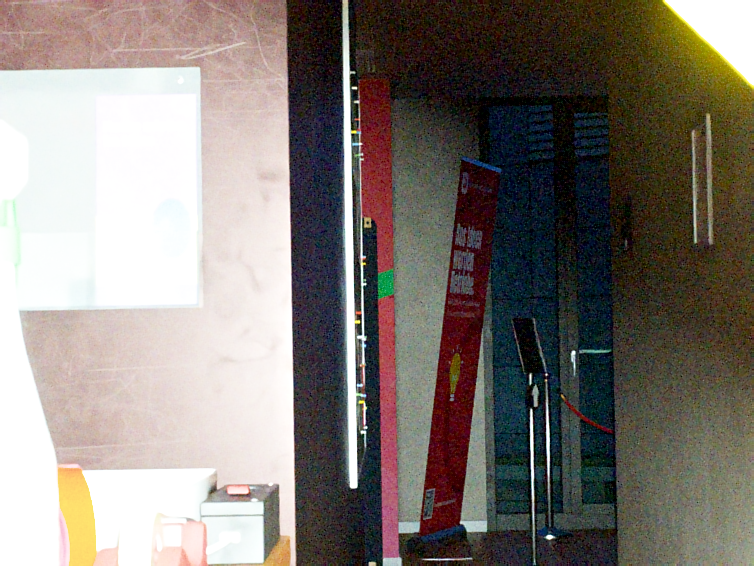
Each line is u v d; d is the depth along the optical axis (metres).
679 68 5.244
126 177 1.910
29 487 0.803
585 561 10.146
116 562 1.216
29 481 0.803
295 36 2.110
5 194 0.829
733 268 4.484
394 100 12.129
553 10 8.122
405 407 12.053
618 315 6.731
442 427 11.004
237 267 1.918
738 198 4.404
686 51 5.118
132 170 1.911
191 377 1.914
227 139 1.923
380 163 9.986
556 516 12.054
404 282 12.084
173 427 1.912
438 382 10.828
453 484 11.357
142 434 1.912
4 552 0.789
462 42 8.895
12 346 0.825
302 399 2.118
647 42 5.868
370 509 9.813
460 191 10.826
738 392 4.449
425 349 12.066
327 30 3.352
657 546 5.851
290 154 1.939
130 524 1.220
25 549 0.798
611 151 6.849
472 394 11.537
